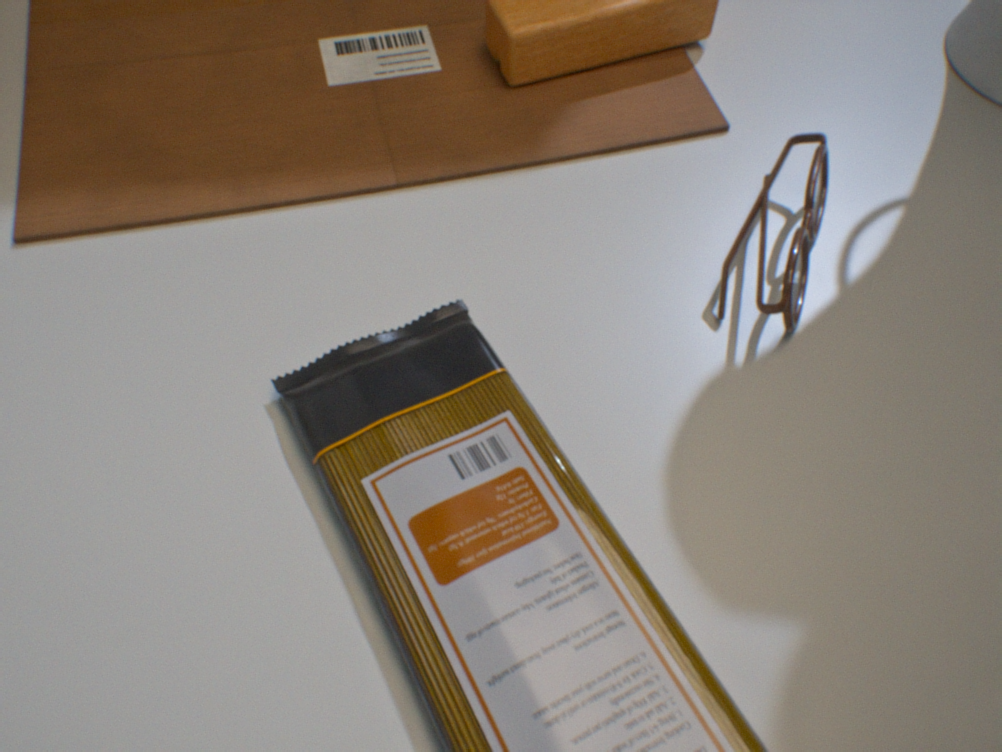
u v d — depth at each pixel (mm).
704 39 599
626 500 394
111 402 429
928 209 500
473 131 542
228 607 368
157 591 372
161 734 340
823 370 436
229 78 573
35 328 457
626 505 392
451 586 349
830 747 335
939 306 459
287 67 580
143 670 354
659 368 437
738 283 470
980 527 386
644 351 444
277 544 383
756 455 407
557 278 474
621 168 526
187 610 367
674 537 383
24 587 375
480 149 532
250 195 509
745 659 353
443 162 525
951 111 548
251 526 389
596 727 318
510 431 393
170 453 412
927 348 443
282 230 498
